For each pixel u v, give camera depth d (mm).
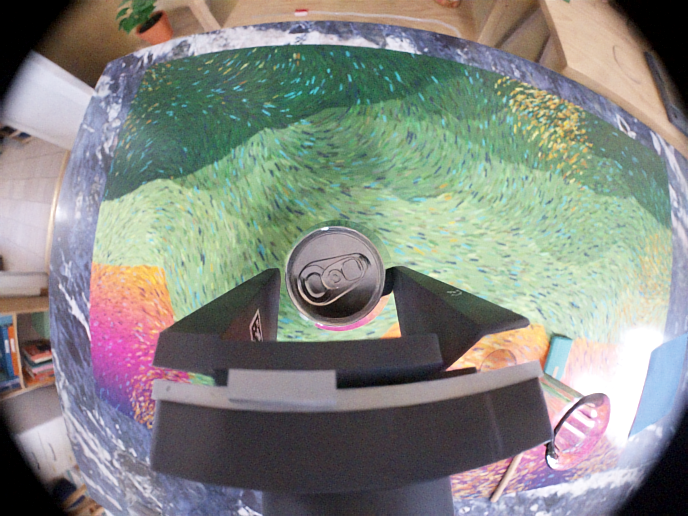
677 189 231
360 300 148
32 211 1250
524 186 259
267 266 278
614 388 237
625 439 226
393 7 590
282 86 284
